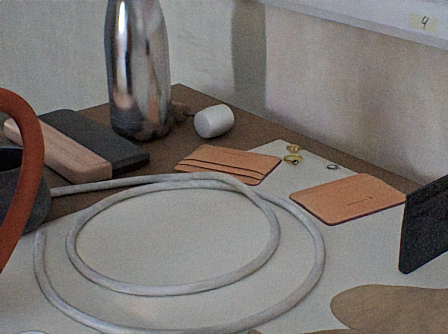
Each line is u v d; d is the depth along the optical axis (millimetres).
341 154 852
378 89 849
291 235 694
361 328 566
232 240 688
